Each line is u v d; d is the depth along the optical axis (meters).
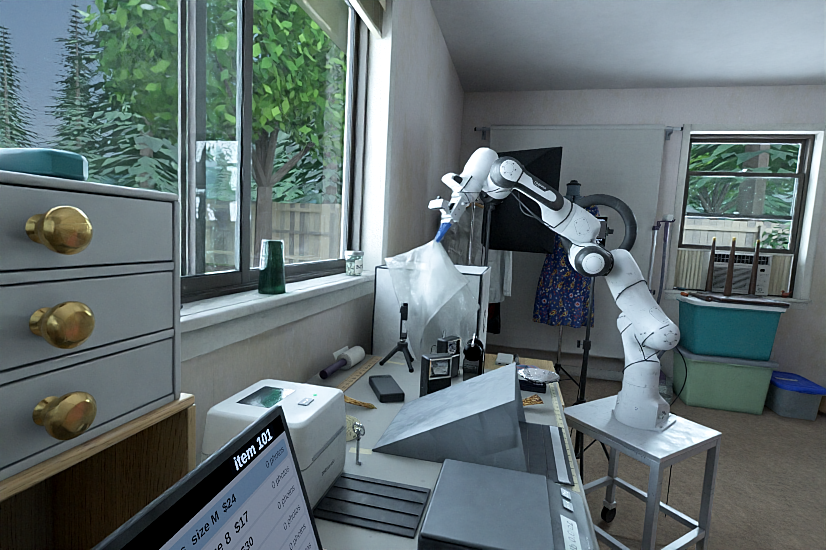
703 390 3.123
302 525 0.477
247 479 0.409
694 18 2.357
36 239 0.305
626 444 1.340
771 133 3.325
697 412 3.057
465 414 0.794
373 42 1.736
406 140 2.074
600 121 3.533
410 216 2.257
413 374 1.299
